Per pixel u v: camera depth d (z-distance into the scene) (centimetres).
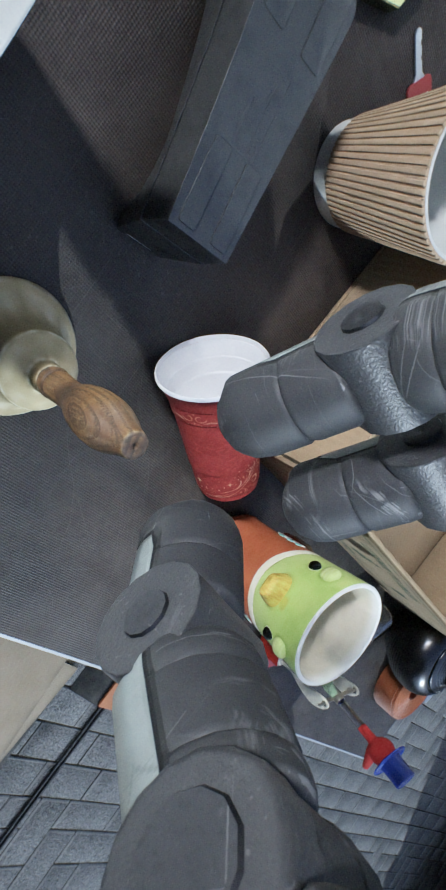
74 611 45.6
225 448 39.9
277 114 31.9
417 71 44.3
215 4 31.5
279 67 31.0
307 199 43.2
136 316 38.8
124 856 5.4
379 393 8.3
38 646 45.1
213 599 8.0
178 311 40.5
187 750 5.9
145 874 5.1
